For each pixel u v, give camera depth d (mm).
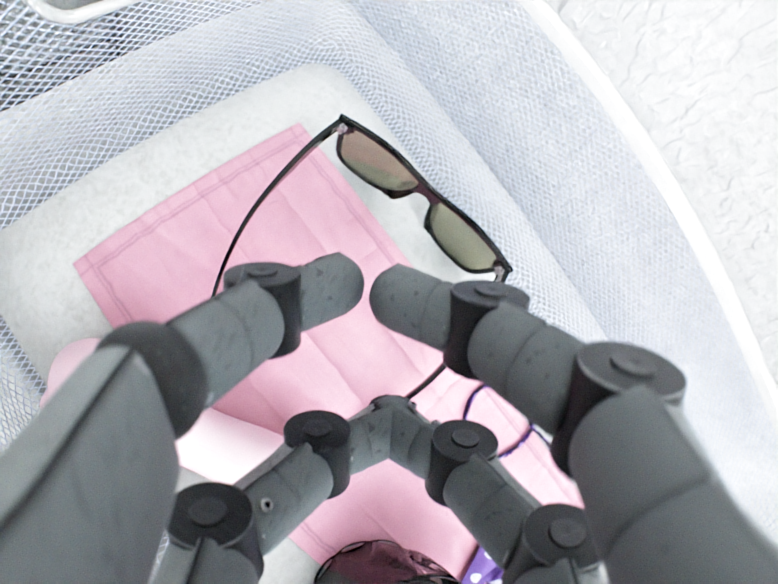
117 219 224
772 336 267
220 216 251
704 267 236
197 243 241
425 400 277
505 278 272
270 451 193
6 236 192
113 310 212
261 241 258
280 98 288
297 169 280
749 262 255
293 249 266
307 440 94
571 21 252
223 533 66
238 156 264
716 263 231
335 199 286
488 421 295
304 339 256
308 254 269
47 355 191
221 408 226
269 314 78
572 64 225
